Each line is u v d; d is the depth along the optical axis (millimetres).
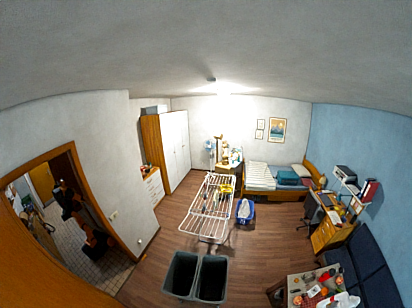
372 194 659
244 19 258
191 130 4063
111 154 1212
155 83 1305
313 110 2754
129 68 639
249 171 3226
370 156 834
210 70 972
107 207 1114
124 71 667
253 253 1637
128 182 1489
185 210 2726
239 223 2294
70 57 214
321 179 2119
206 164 4358
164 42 413
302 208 2384
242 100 3353
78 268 801
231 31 349
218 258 1002
